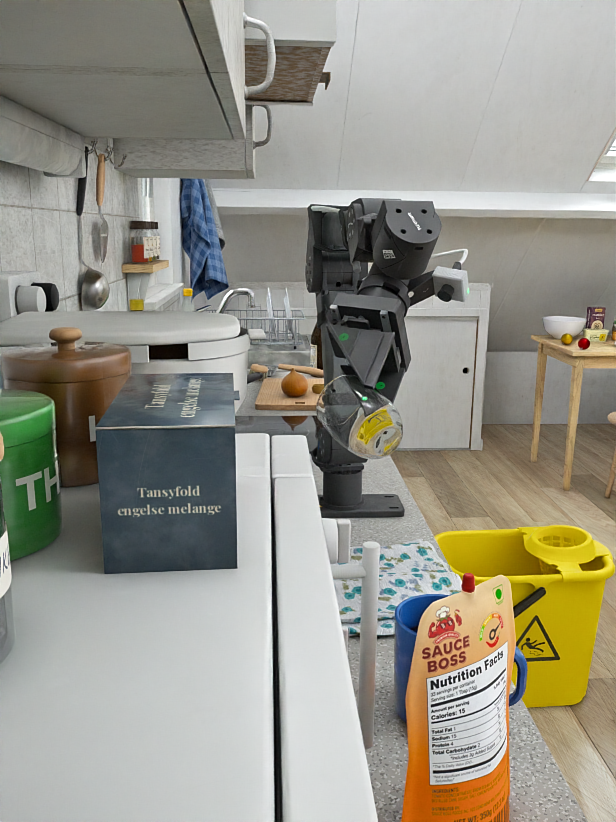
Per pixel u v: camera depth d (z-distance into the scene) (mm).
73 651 298
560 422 5207
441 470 4167
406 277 798
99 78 675
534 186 3575
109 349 505
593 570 2160
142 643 304
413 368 4442
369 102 3081
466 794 488
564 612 2010
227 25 625
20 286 911
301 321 4311
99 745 244
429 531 1066
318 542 408
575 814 550
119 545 361
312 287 1105
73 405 471
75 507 451
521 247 4009
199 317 795
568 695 2086
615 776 1834
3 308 888
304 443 598
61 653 296
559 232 3902
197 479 358
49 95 765
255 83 1463
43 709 262
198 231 2996
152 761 237
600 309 4115
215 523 365
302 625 323
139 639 307
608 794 1775
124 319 771
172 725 254
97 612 328
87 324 728
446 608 474
